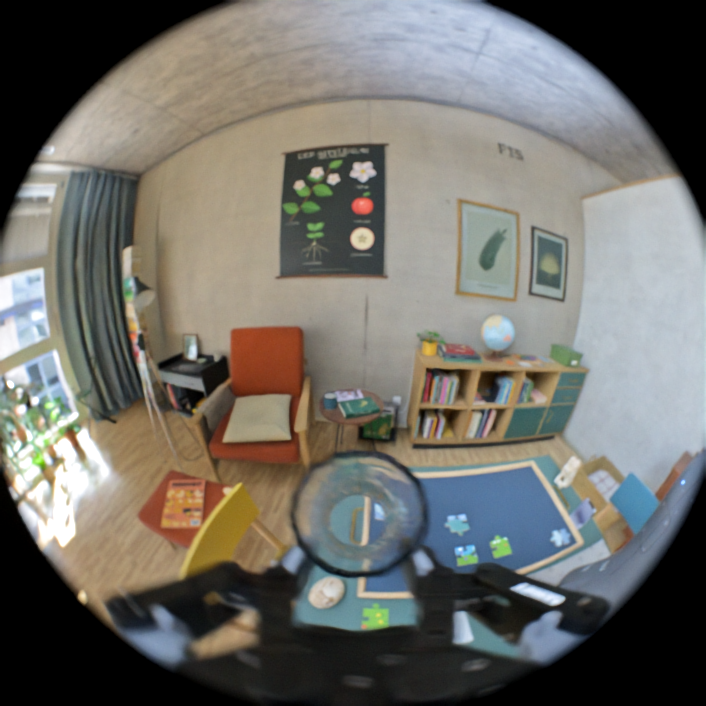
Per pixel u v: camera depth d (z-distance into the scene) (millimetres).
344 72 731
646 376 578
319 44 424
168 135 933
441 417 1547
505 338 1258
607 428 898
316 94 981
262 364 1483
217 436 1085
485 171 1151
